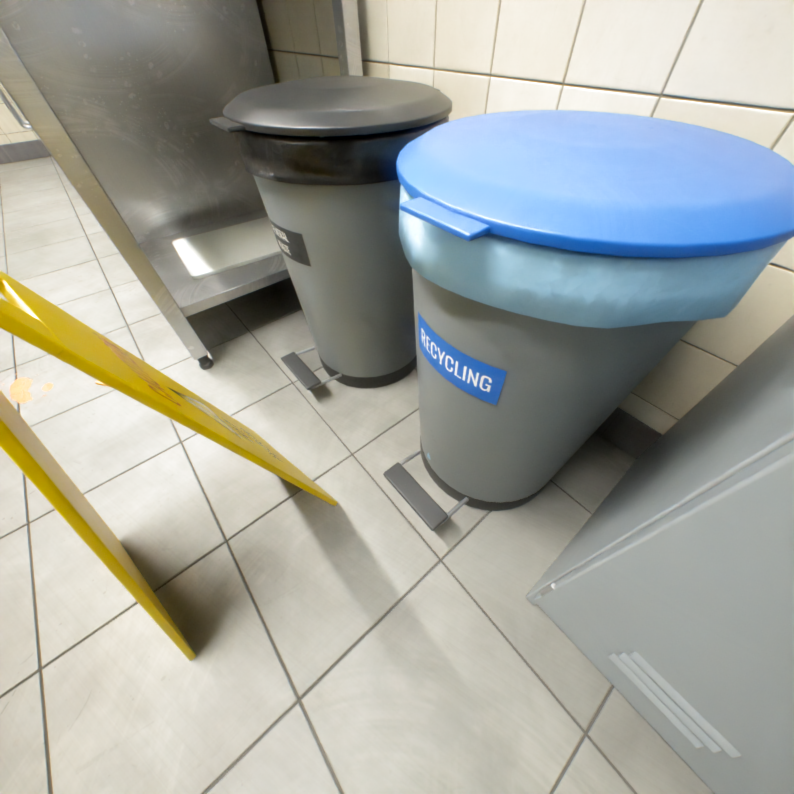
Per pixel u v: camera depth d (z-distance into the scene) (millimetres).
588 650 441
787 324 426
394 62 728
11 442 245
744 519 195
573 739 465
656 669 342
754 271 249
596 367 324
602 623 379
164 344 1027
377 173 491
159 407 320
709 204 221
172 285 918
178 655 529
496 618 558
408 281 686
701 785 436
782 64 360
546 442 448
